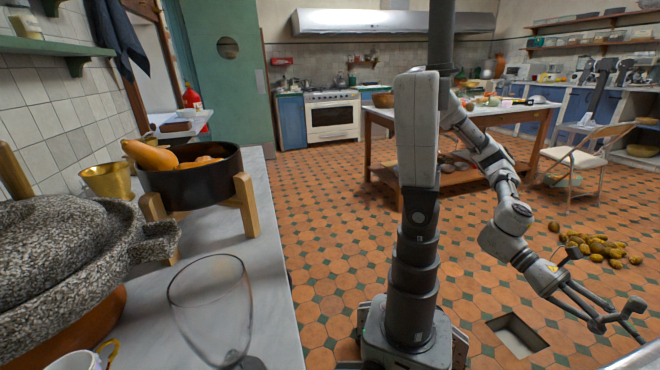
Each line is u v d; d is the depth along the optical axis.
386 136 4.658
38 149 0.740
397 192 2.317
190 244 0.606
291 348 0.375
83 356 0.269
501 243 0.623
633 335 0.491
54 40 0.872
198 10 2.912
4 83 0.669
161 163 0.547
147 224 0.419
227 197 0.568
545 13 4.292
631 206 2.333
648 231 1.999
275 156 3.801
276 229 0.650
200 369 0.353
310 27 3.579
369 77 4.770
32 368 0.330
